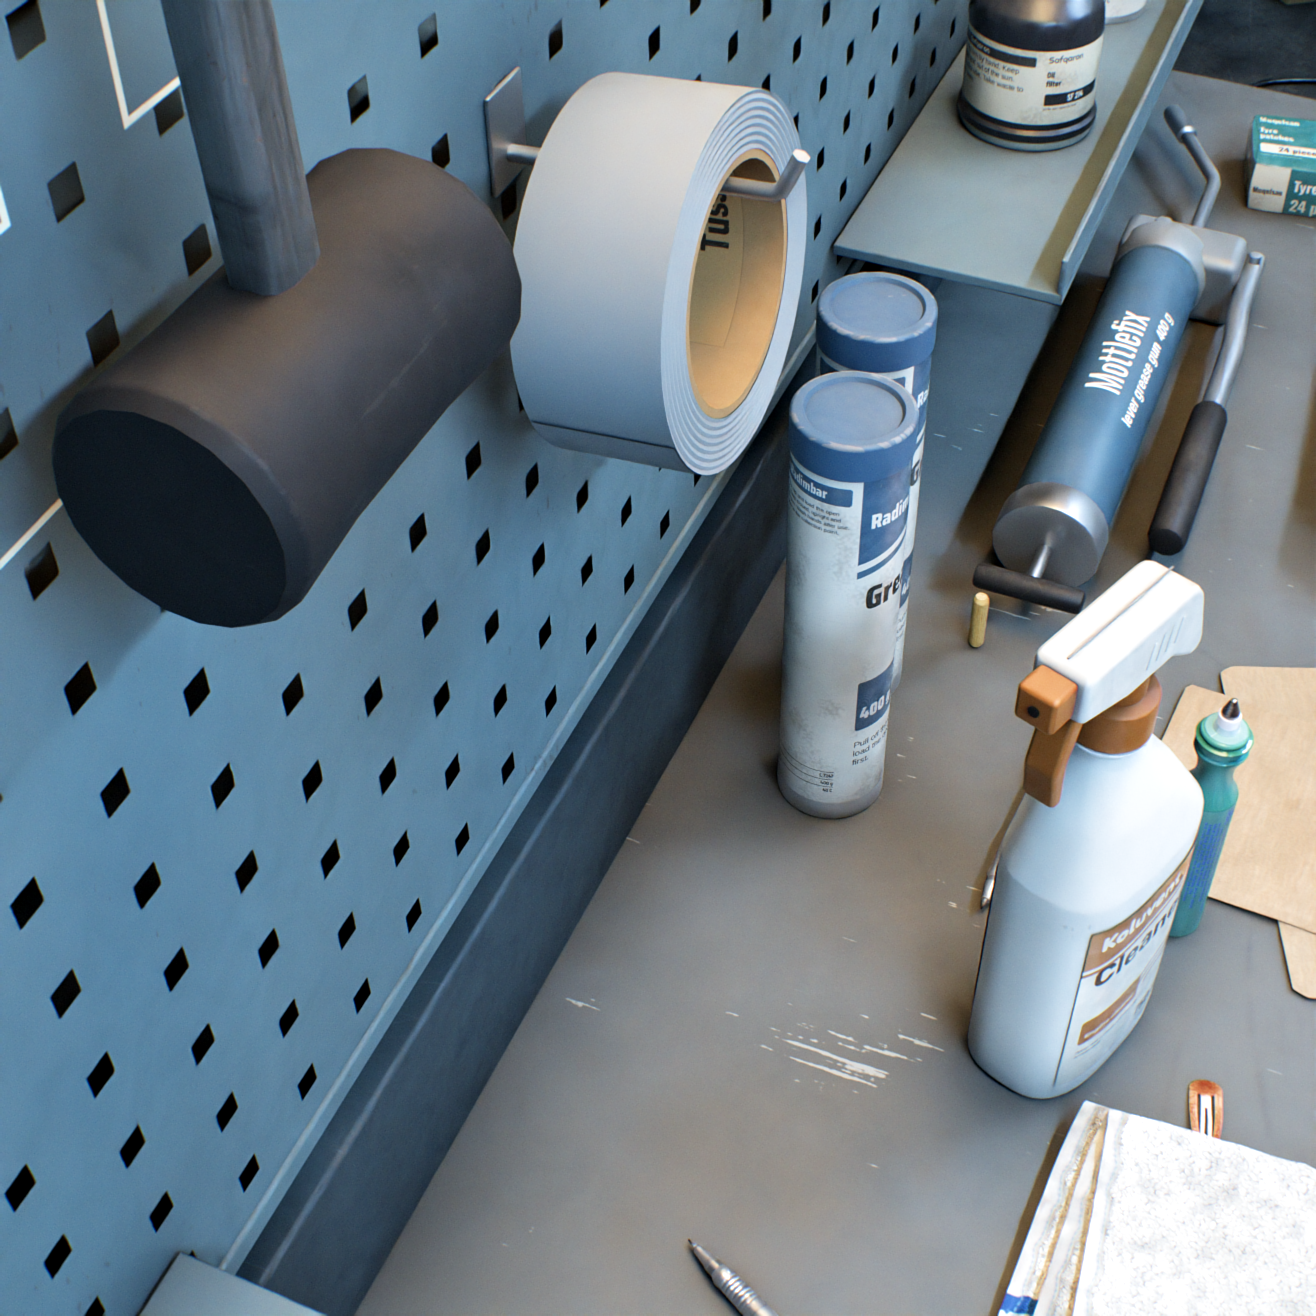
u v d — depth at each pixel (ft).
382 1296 2.515
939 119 3.413
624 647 2.684
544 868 2.724
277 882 1.883
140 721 1.566
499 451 2.108
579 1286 2.524
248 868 2.031
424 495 1.960
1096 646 2.100
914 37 3.282
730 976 2.880
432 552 2.016
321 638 1.832
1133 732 2.232
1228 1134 2.667
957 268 3.073
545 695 2.457
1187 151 4.556
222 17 1.098
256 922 1.863
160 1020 1.731
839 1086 2.740
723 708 3.272
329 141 1.592
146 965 1.681
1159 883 2.467
